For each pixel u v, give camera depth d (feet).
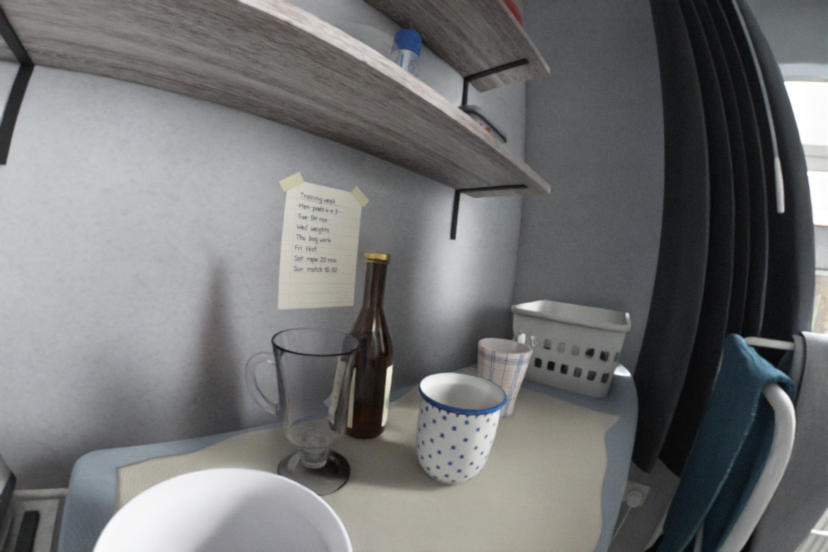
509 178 1.875
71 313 0.735
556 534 0.582
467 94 2.387
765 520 0.692
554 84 3.057
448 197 2.339
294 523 0.417
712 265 1.563
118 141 0.810
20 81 0.435
